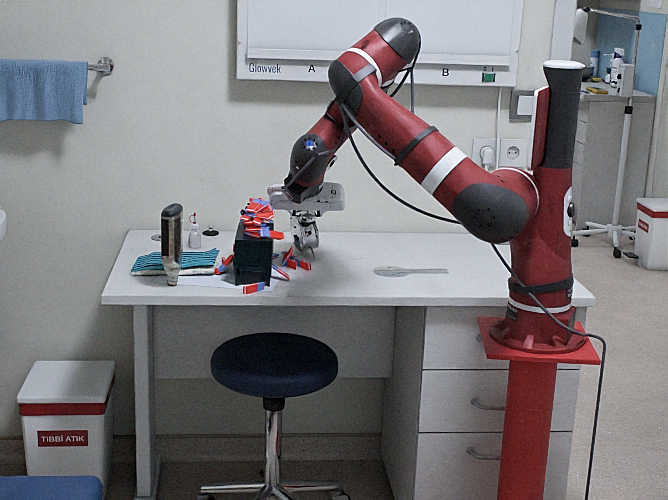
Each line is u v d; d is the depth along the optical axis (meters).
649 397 3.661
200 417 3.041
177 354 2.804
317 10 2.671
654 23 5.873
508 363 2.446
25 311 2.894
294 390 2.443
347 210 2.900
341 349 2.847
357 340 2.844
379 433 3.110
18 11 2.658
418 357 2.478
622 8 6.373
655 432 3.378
